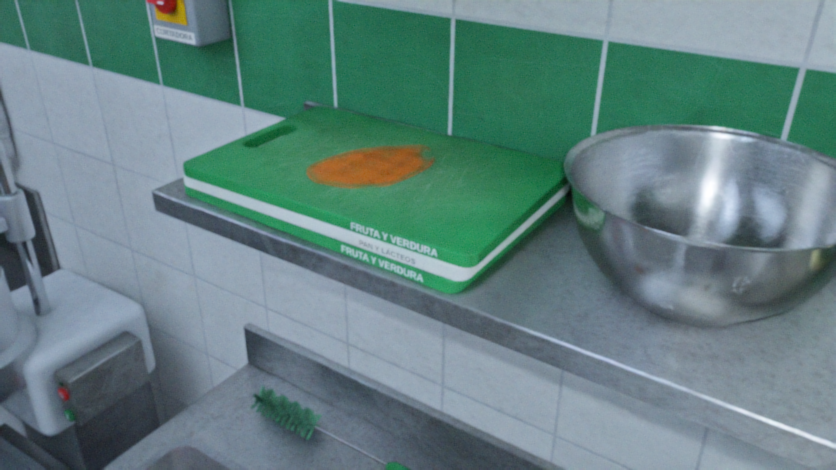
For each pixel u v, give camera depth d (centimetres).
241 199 83.2
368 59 101.8
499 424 116.5
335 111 103.3
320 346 135.0
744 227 74.6
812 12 69.9
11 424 249.6
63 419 142.3
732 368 61.1
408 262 72.2
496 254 74.1
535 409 110.7
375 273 74.0
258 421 132.8
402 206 77.1
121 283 167.9
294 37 107.9
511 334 66.8
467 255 68.3
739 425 57.3
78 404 138.1
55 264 180.2
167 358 170.0
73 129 152.6
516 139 93.5
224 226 85.1
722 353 62.8
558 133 89.8
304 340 137.1
